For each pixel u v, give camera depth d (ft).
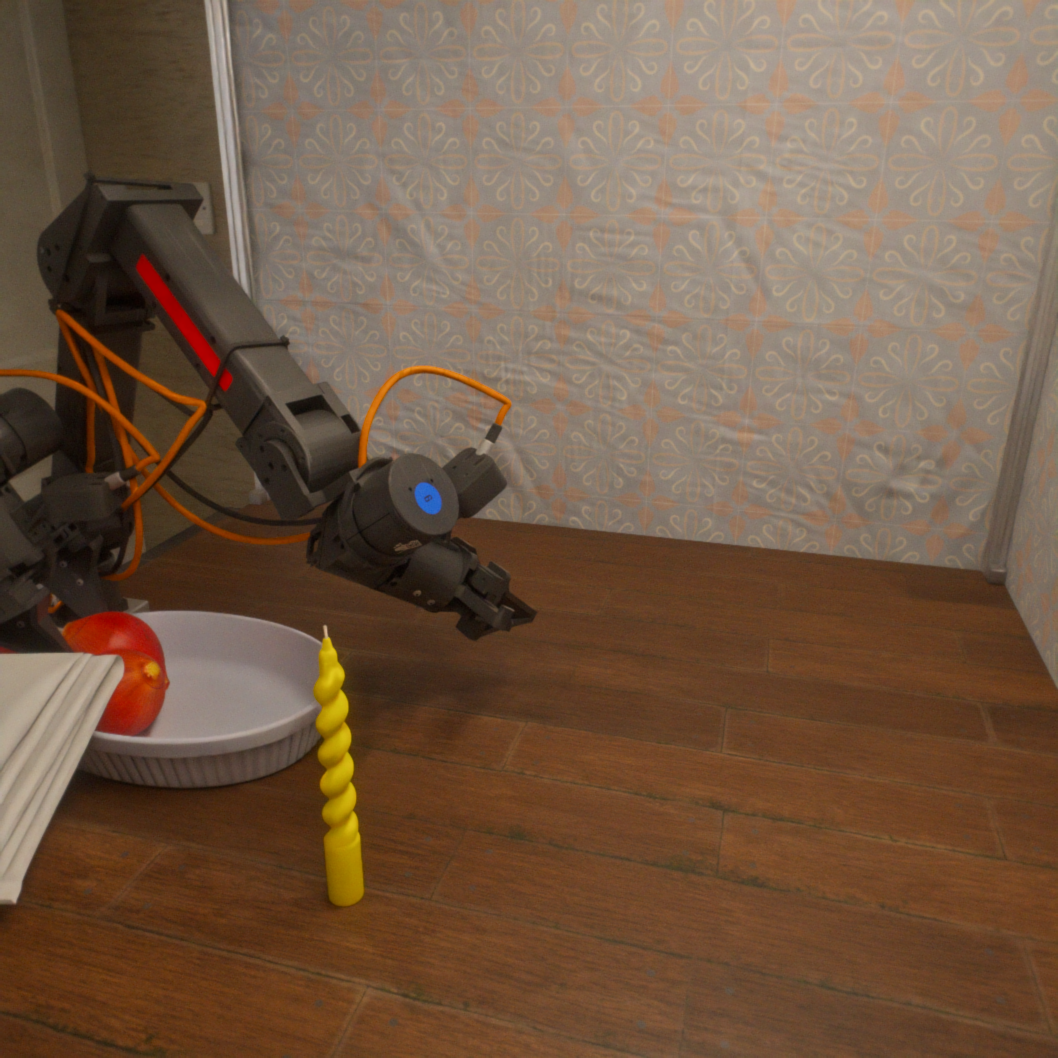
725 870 1.995
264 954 1.771
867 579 3.465
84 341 2.398
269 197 3.822
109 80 5.141
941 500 3.502
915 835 2.106
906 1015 1.650
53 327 5.241
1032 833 2.115
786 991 1.698
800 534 3.697
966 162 3.102
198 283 2.210
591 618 3.141
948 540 3.546
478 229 3.630
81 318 2.445
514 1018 1.639
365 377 3.985
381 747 2.419
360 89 3.569
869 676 2.784
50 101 5.029
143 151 5.237
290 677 2.654
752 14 3.124
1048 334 3.154
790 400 3.528
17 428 2.424
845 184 3.224
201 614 2.758
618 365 3.664
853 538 3.644
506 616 2.200
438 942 1.801
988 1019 1.643
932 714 2.587
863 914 1.878
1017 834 2.112
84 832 2.098
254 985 1.703
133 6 4.965
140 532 2.441
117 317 2.458
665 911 1.882
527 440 3.880
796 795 2.241
